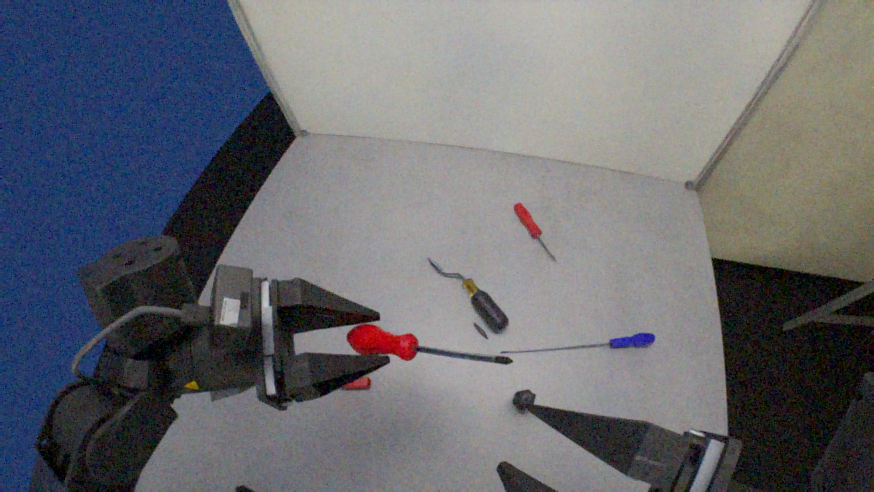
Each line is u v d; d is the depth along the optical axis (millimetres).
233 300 149
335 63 650
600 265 691
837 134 730
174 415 148
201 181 1634
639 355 591
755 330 1349
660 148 751
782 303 1431
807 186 943
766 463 1016
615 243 723
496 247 700
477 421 515
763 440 1071
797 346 1304
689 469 102
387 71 665
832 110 672
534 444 500
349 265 654
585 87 645
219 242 1417
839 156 793
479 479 463
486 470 472
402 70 661
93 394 104
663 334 615
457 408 525
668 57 546
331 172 788
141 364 128
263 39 585
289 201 732
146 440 120
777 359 1270
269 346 195
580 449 497
